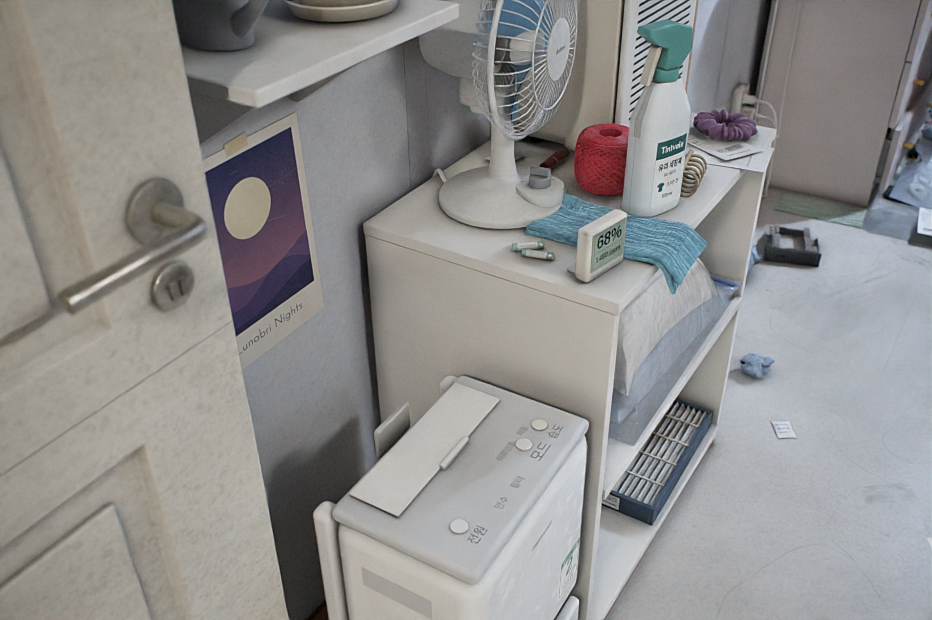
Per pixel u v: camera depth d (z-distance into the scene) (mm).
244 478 923
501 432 1151
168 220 701
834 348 2228
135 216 700
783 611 1586
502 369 1274
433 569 997
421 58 1315
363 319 1386
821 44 2687
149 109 689
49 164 641
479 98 1156
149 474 809
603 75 1365
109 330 721
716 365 1833
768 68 2805
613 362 1169
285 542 1384
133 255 643
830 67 2704
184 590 896
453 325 1287
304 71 820
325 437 1393
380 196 1329
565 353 1194
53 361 686
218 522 908
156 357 770
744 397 2075
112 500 789
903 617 1574
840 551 1697
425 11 972
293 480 1353
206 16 846
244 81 796
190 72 818
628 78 1361
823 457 1907
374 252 1305
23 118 615
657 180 1258
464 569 971
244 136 1057
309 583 1480
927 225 2671
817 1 2637
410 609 1048
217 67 828
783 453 1919
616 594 1553
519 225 1261
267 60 843
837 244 2653
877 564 1670
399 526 1022
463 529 1013
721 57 2545
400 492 1059
